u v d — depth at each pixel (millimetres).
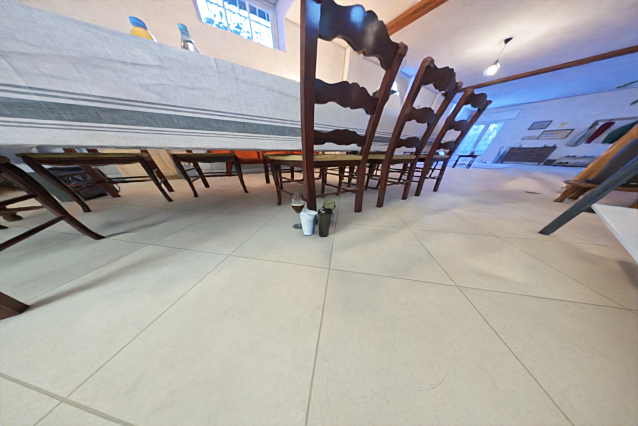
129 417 224
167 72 395
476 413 230
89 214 943
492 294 426
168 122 451
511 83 3984
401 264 538
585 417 227
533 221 892
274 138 634
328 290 434
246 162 2481
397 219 905
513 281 470
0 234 711
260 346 308
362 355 295
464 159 7399
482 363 285
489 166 4829
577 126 4937
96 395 244
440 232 759
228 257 567
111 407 233
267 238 694
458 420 224
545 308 388
